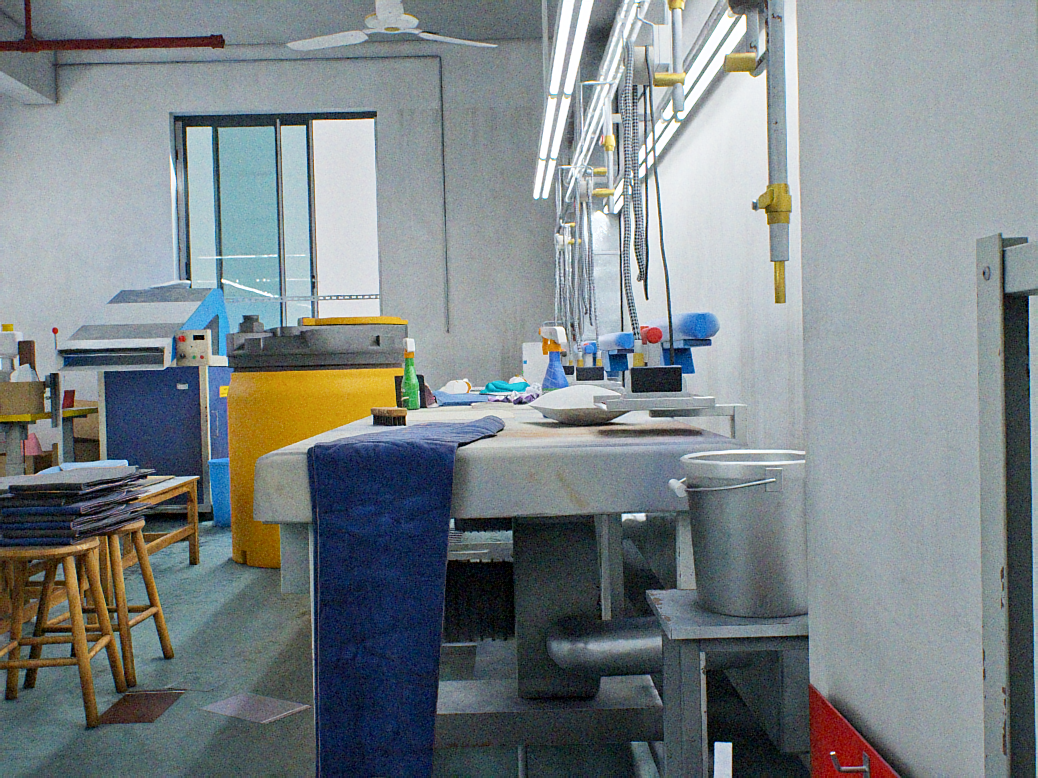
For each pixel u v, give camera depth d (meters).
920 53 1.010
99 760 2.789
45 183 8.403
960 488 0.946
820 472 1.373
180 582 5.138
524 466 1.761
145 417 7.239
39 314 8.426
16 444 6.813
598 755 2.731
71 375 8.440
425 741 1.727
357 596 1.740
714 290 3.612
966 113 0.914
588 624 2.132
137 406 7.236
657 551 3.397
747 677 2.123
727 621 1.510
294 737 2.925
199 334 6.666
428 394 3.523
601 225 6.445
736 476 1.506
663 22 4.576
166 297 7.419
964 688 0.949
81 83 8.389
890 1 1.084
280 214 8.575
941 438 0.985
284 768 2.699
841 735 1.216
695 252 3.954
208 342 6.676
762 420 2.976
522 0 7.547
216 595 4.817
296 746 2.854
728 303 3.390
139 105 8.399
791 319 2.644
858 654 1.240
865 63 1.163
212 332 7.699
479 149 8.443
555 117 4.545
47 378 6.939
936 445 0.997
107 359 6.692
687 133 4.057
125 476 3.394
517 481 1.761
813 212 1.373
